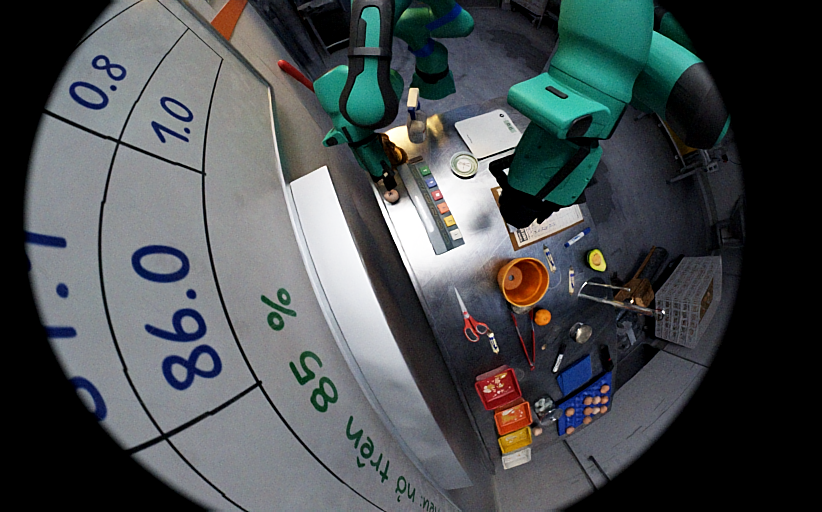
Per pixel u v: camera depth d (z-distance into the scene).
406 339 0.524
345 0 2.447
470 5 1.813
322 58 2.086
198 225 0.108
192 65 0.114
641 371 0.574
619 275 1.136
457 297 0.602
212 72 0.147
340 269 0.228
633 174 1.207
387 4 0.176
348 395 0.162
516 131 0.633
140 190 0.068
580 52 0.080
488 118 0.659
